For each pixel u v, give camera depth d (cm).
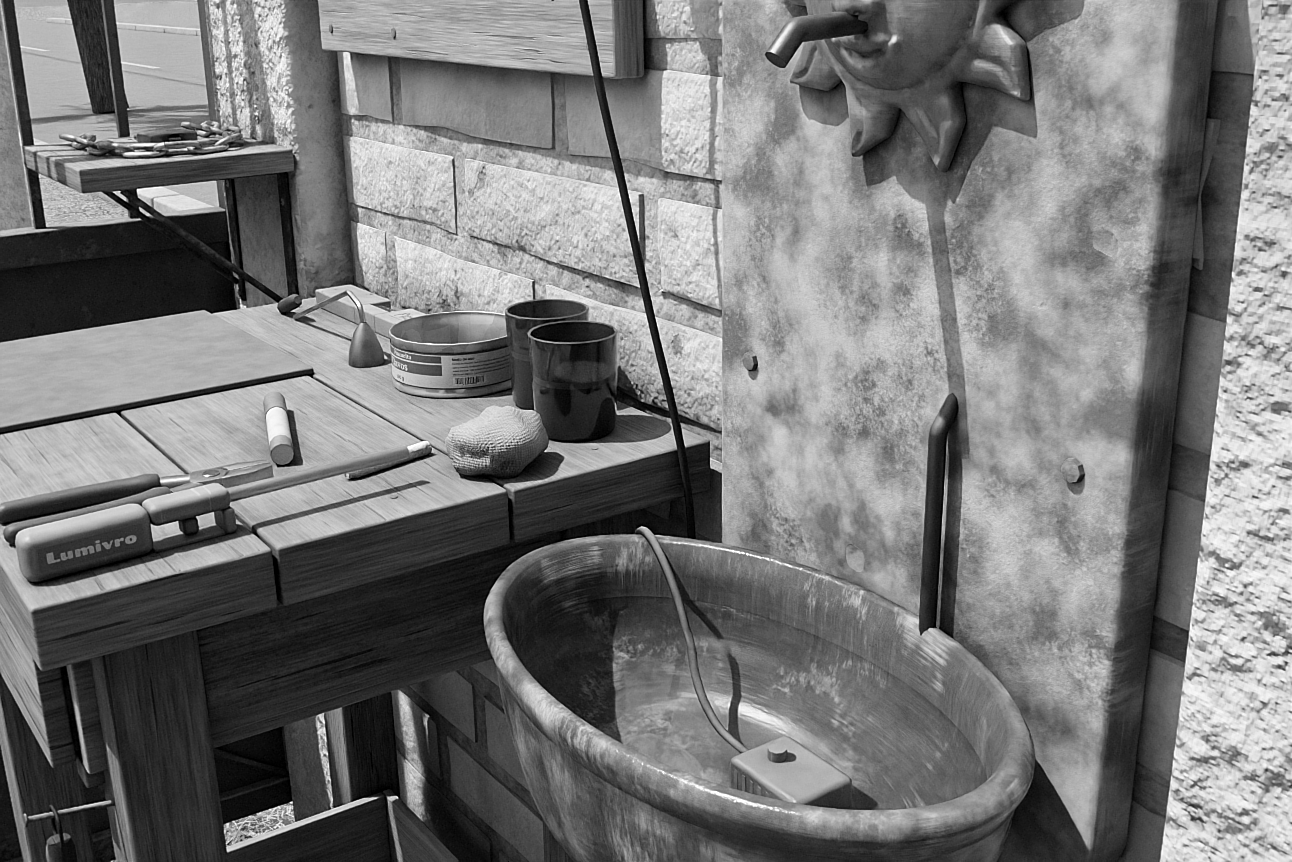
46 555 78.8
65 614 77.4
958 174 73.8
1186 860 69.6
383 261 145.6
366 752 153.3
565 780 73.9
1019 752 68.0
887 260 79.5
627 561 93.8
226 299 175.1
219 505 84.8
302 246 149.7
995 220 72.4
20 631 80.8
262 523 87.5
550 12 104.6
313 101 145.8
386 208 142.3
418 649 97.1
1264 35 57.9
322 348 127.2
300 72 144.2
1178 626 72.8
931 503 78.4
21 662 90.1
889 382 81.3
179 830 89.0
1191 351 68.5
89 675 86.3
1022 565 75.5
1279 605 62.5
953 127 72.4
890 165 77.8
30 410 108.8
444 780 160.6
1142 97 63.8
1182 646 72.9
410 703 164.0
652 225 105.0
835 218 82.3
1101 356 68.5
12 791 134.7
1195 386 68.7
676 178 101.4
